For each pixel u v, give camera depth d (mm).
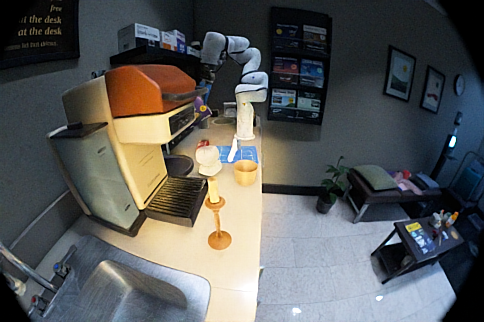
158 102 228
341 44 973
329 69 1050
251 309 216
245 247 342
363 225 1319
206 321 194
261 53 1149
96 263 248
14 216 145
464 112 755
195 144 861
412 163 1356
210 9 980
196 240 356
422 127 1108
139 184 366
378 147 1371
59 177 306
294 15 917
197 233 375
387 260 806
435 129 1053
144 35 425
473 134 792
